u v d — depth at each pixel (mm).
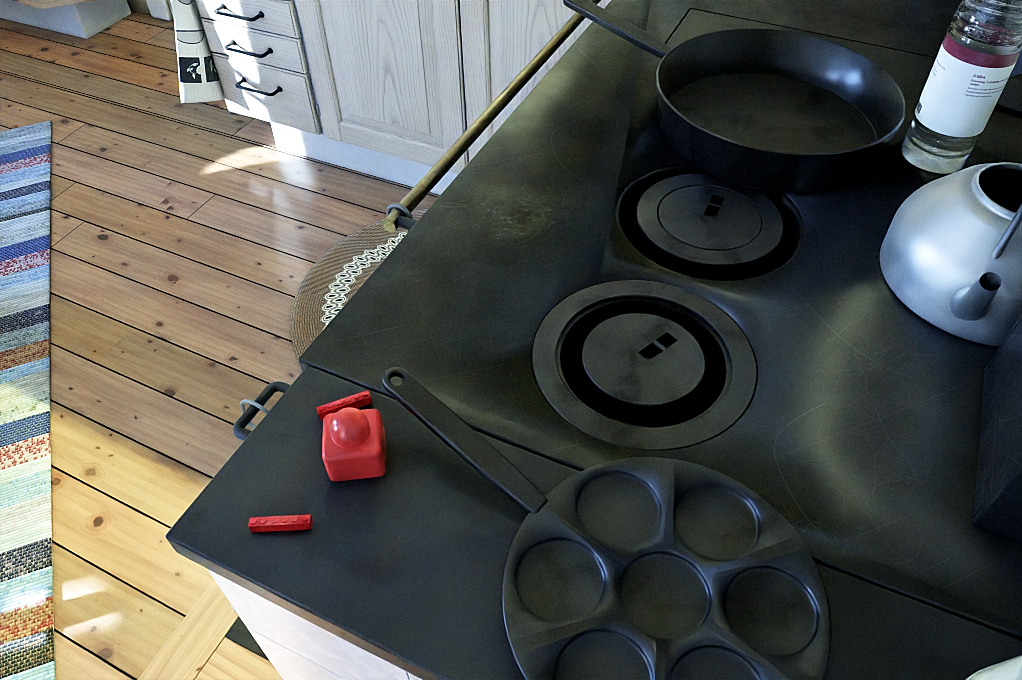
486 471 606
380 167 2245
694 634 530
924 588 563
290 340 1838
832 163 846
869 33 1156
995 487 574
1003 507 568
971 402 679
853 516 604
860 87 991
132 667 1318
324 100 2087
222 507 617
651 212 866
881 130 945
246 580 578
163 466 1600
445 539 596
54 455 1620
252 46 2066
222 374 1769
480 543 594
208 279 1987
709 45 1031
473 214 867
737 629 539
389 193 2223
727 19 1188
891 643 536
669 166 932
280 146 2376
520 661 520
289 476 636
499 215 865
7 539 1480
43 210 2187
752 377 702
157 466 1600
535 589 561
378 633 547
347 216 2154
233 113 2385
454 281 793
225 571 588
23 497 1544
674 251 820
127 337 1851
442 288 786
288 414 680
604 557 571
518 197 887
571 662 525
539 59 1188
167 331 1863
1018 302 681
